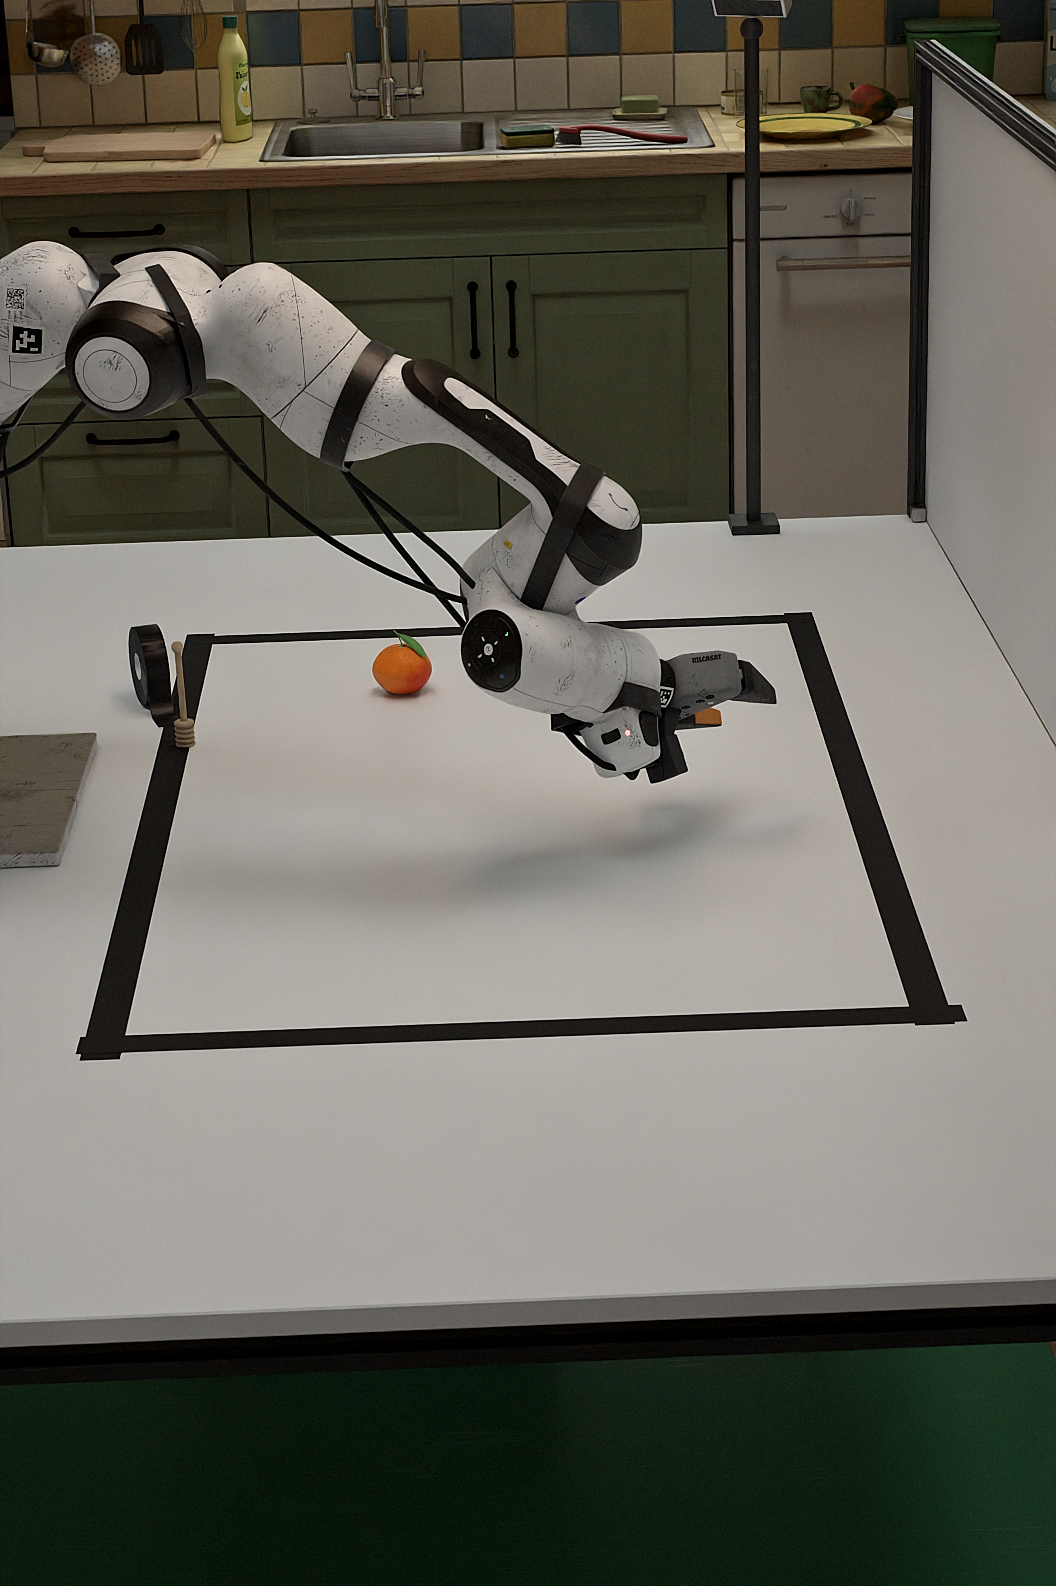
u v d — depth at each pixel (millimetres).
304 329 2554
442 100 6095
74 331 2544
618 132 5658
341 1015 2415
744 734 3019
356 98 6034
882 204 5597
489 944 2541
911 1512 2613
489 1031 2378
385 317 5673
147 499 5786
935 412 3641
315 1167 2170
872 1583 2519
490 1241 2061
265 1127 2233
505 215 5609
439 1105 2258
